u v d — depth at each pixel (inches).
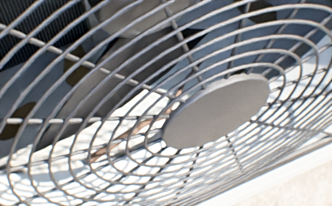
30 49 43.00
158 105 42.17
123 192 30.03
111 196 35.86
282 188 44.57
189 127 26.98
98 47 21.33
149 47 22.22
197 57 43.39
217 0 45.01
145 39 35.71
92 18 41.20
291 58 43.11
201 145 28.83
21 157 41.16
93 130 41.68
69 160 25.71
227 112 27.26
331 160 45.20
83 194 35.39
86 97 23.01
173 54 38.12
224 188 36.36
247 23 44.23
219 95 25.97
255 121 29.43
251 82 26.25
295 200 44.22
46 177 34.97
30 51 42.87
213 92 25.63
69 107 33.34
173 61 23.29
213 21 44.39
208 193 35.67
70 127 35.36
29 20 40.85
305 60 27.34
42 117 42.15
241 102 27.13
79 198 28.78
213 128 27.91
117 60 34.59
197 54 43.48
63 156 25.68
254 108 28.11
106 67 33.80
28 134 41.74
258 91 27.06
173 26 22.06
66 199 34.78
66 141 41.46
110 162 26.98
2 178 33.29
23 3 39.40
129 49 35.00
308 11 44.41
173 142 27.50
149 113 41.98
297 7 23.89
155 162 37.27
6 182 33.30
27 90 21.69
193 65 23.84
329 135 38.00
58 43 43.69
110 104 36.86
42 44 20.60
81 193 35.37
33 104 42.09
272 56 43.22
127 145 26.37
